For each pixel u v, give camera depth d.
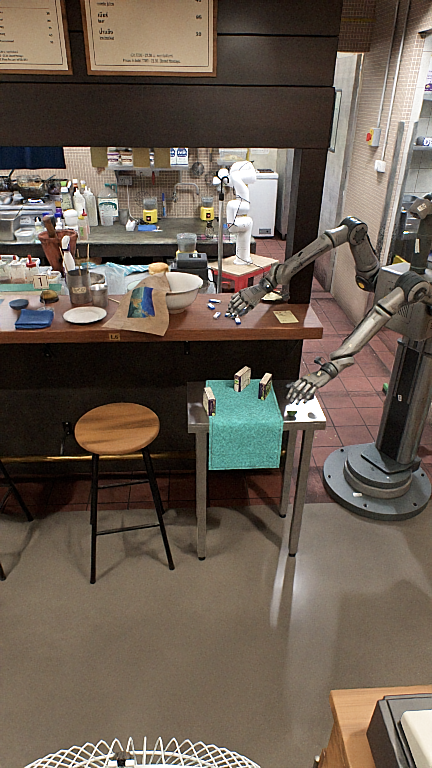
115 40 1.662
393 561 2.146
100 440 1.789
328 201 4.908
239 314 1.883
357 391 3.379
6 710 1.613
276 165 7.017
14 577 2.054
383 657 1.779
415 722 0.635
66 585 2.024
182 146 1.822
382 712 0.675
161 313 1.948
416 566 2.125
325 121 1.807
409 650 1.802
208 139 1.815
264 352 2.315
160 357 2.297
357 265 2.070
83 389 2.361
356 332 1.745
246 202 3.260
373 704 0.777
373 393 3.358
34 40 1.650
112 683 1.690
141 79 1.734
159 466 2.629
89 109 1.745
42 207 3.793
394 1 3.427
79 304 2.136
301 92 1.756
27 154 2.215
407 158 3.482
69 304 2.135
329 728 1.577
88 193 4.027
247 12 1.654
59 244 2.492
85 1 1.605
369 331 1.718
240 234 3.361
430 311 1.895
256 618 1.906
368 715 0.763
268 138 1.825
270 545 2.215
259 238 6.949
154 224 4.220
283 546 2.211
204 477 1.896
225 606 1.949
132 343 2.252
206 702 1.641
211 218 4.339
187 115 1.772
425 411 2.325
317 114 1.794
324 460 2.736
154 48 1.680
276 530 2.292
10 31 1.634
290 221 2.074
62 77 1.718
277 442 1.799
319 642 1.825
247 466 1.848
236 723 1.587
